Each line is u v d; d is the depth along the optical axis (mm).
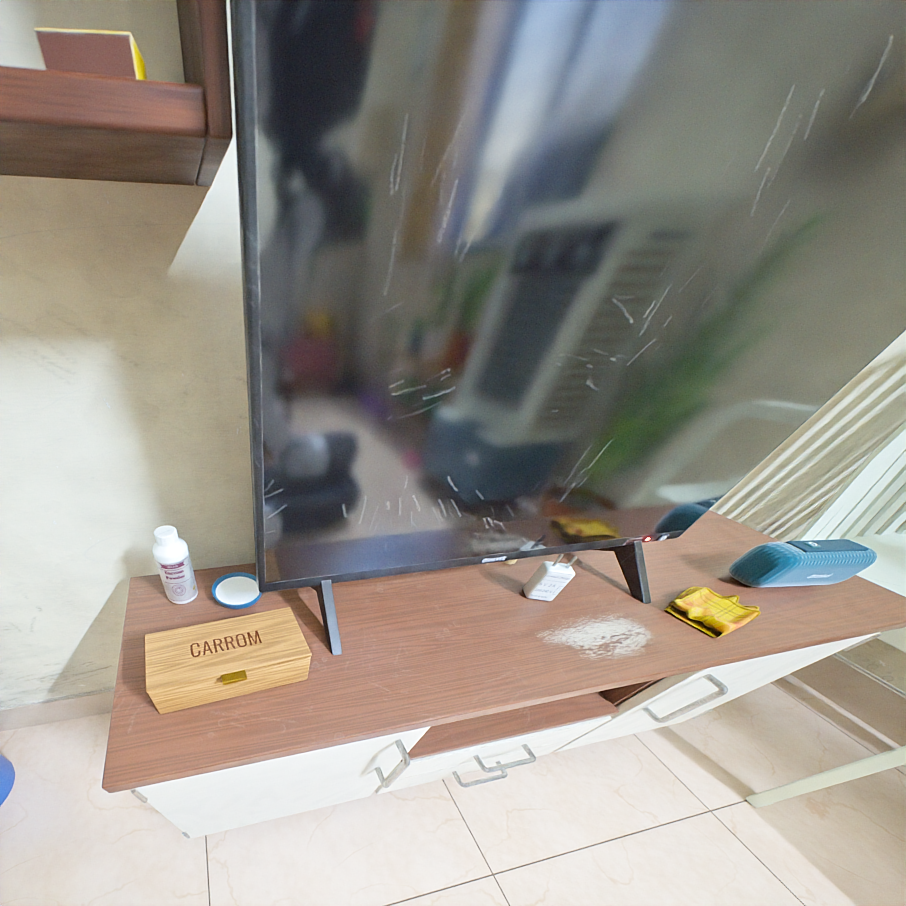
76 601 612
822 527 689
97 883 653
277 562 390
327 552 394
